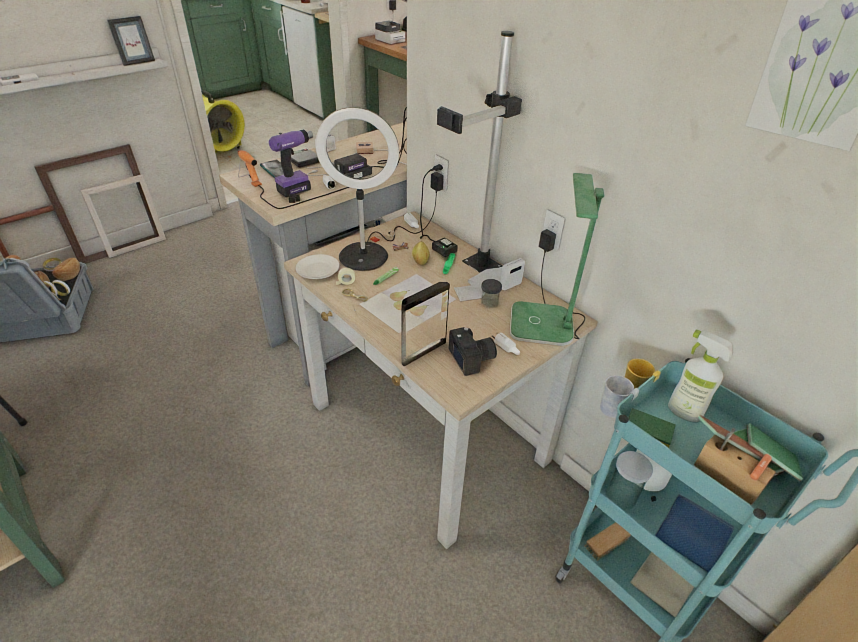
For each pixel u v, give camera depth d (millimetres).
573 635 1714
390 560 1882
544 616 1755
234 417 2343
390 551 1907
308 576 1833
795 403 1355
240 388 2470
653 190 1414
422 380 1515
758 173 1209
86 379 2489
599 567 1688
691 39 1202
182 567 1846
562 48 1447
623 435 1386
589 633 1719
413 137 2064
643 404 1483
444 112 1476
